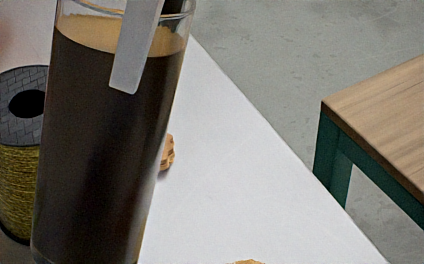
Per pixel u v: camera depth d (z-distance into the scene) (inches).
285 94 83.09
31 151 21.26
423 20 92.60
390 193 33.29
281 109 81.48
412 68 36.62
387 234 70.16
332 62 86.84
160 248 23.65
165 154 25.72
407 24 91.97
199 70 29.37
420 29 91.35
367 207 72.37
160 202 24.91
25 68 23.11
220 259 23.39
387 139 33.33
